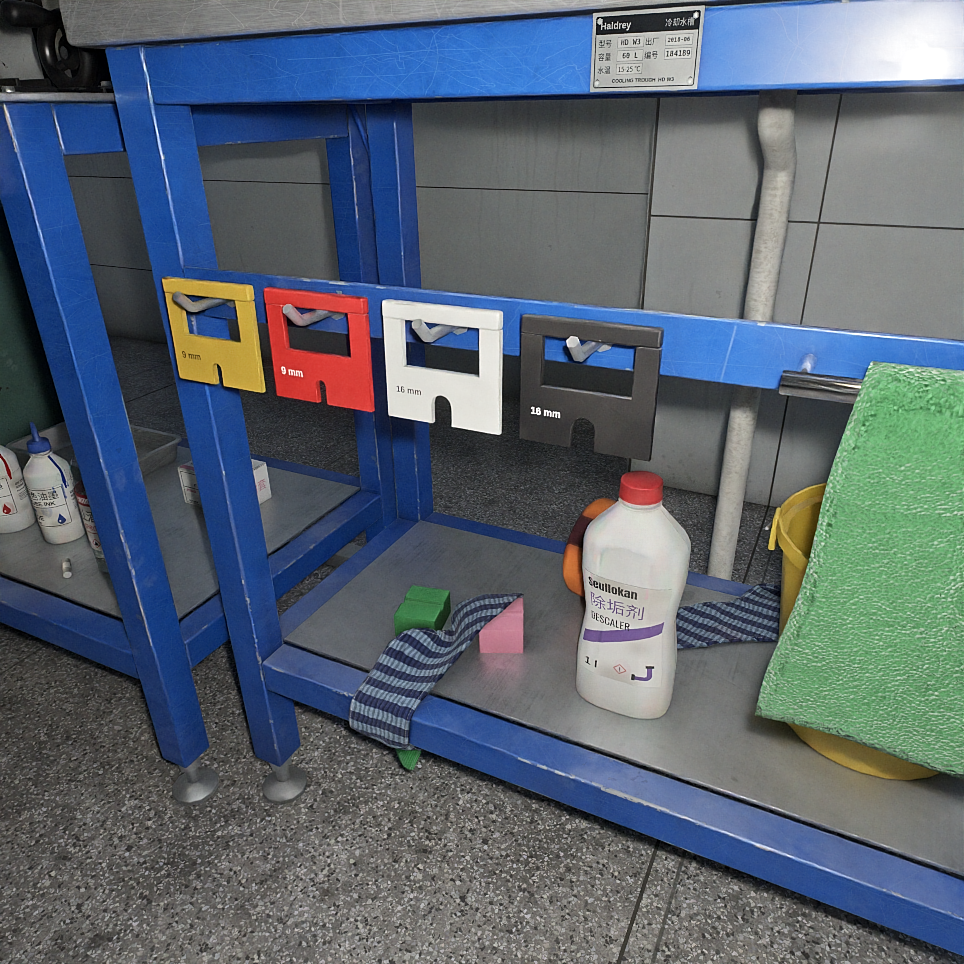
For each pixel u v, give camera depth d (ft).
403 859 2.757
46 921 2.566
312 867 2.734
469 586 3.042
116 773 3.138
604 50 1.352
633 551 2.113
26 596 3.054
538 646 2.697
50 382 4.760
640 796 2.123
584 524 2.765
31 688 3.612
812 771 2.173
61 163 2.014
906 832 1.987
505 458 5.892
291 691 2.652
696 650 2.663
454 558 3.233
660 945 2.460
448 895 2.628
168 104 1.860
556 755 2.262
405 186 2.913
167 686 2.727
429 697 2.493
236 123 2.526
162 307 2.137
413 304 1.648
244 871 2.724
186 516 3.608
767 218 2.574
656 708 2.344
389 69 1.552
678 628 2.749
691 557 4.563
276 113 2.680
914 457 1.202
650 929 2.508
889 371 1.210
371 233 3.317
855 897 1.905
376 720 2.459
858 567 1.323
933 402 1.175
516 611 2.724
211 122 2.433
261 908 2.596
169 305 1.989
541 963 2.414
